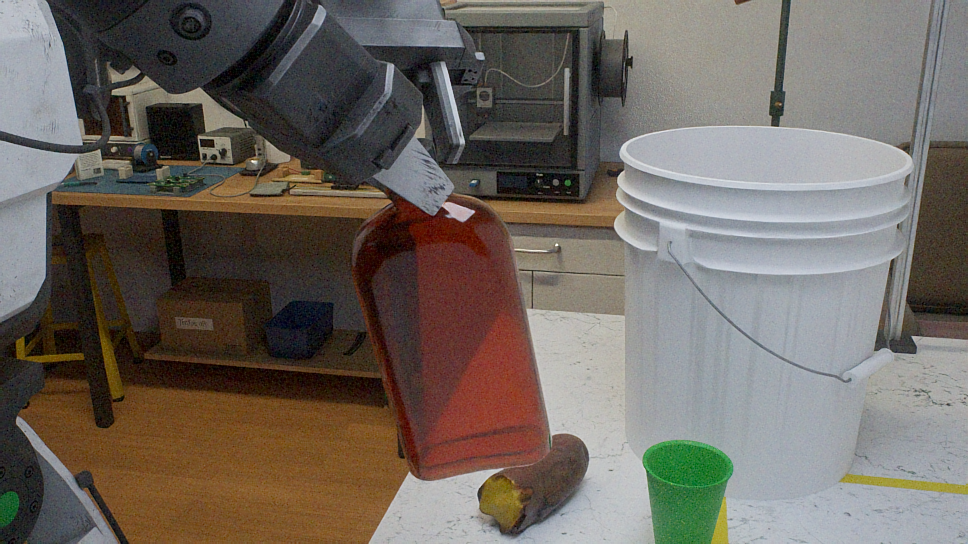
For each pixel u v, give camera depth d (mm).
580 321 1464
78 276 2649
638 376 1032
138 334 3394
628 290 1029
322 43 399
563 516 962
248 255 3197
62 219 2595
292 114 403
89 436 2774
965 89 2537
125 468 2597
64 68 721
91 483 850
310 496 2449
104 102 890
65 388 3084
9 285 706
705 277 914
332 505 2408
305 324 3128
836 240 879
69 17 791
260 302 3042
